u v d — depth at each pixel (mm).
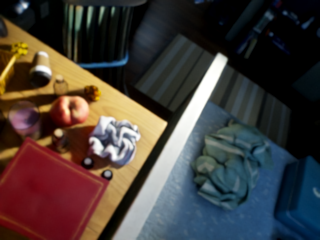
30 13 940
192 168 891
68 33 788
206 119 1040
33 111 505
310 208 806
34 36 1067
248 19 2055
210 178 838
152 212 759
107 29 831
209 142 886
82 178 404
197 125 1005
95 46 884
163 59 1874
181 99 1729
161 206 779
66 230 352
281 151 1107
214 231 797
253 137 859
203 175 854
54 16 1421
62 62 659
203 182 812
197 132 986
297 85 2318
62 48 925
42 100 582
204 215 815
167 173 602
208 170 811
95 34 831
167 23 2140
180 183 844
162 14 2186
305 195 829
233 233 815
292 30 1882
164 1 2316
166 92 1712
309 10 1676
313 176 895
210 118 1051
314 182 882
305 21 1751
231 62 2183
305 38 1865
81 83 647
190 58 1996
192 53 2039
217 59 915
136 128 621
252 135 861
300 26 1633
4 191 343
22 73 596
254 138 861
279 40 1915
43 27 1387
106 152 547
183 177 860
